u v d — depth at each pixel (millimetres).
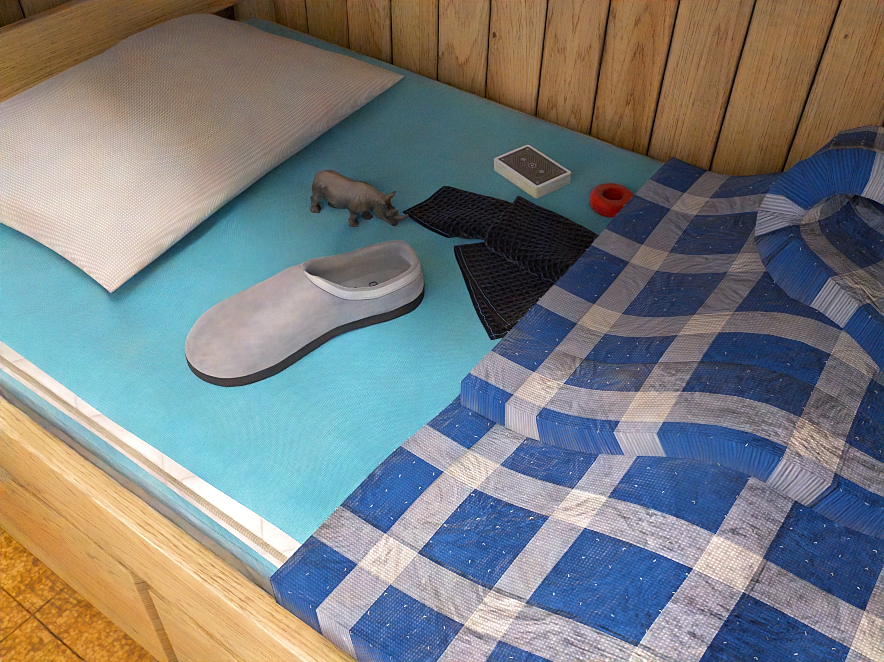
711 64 1153
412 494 732
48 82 1113
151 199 961
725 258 876
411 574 673
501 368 801
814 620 587
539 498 708
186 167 998
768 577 604
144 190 963
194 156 1010
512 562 658
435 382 877
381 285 902
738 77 1141
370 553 690
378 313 926
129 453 824
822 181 783
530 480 729
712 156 1233
